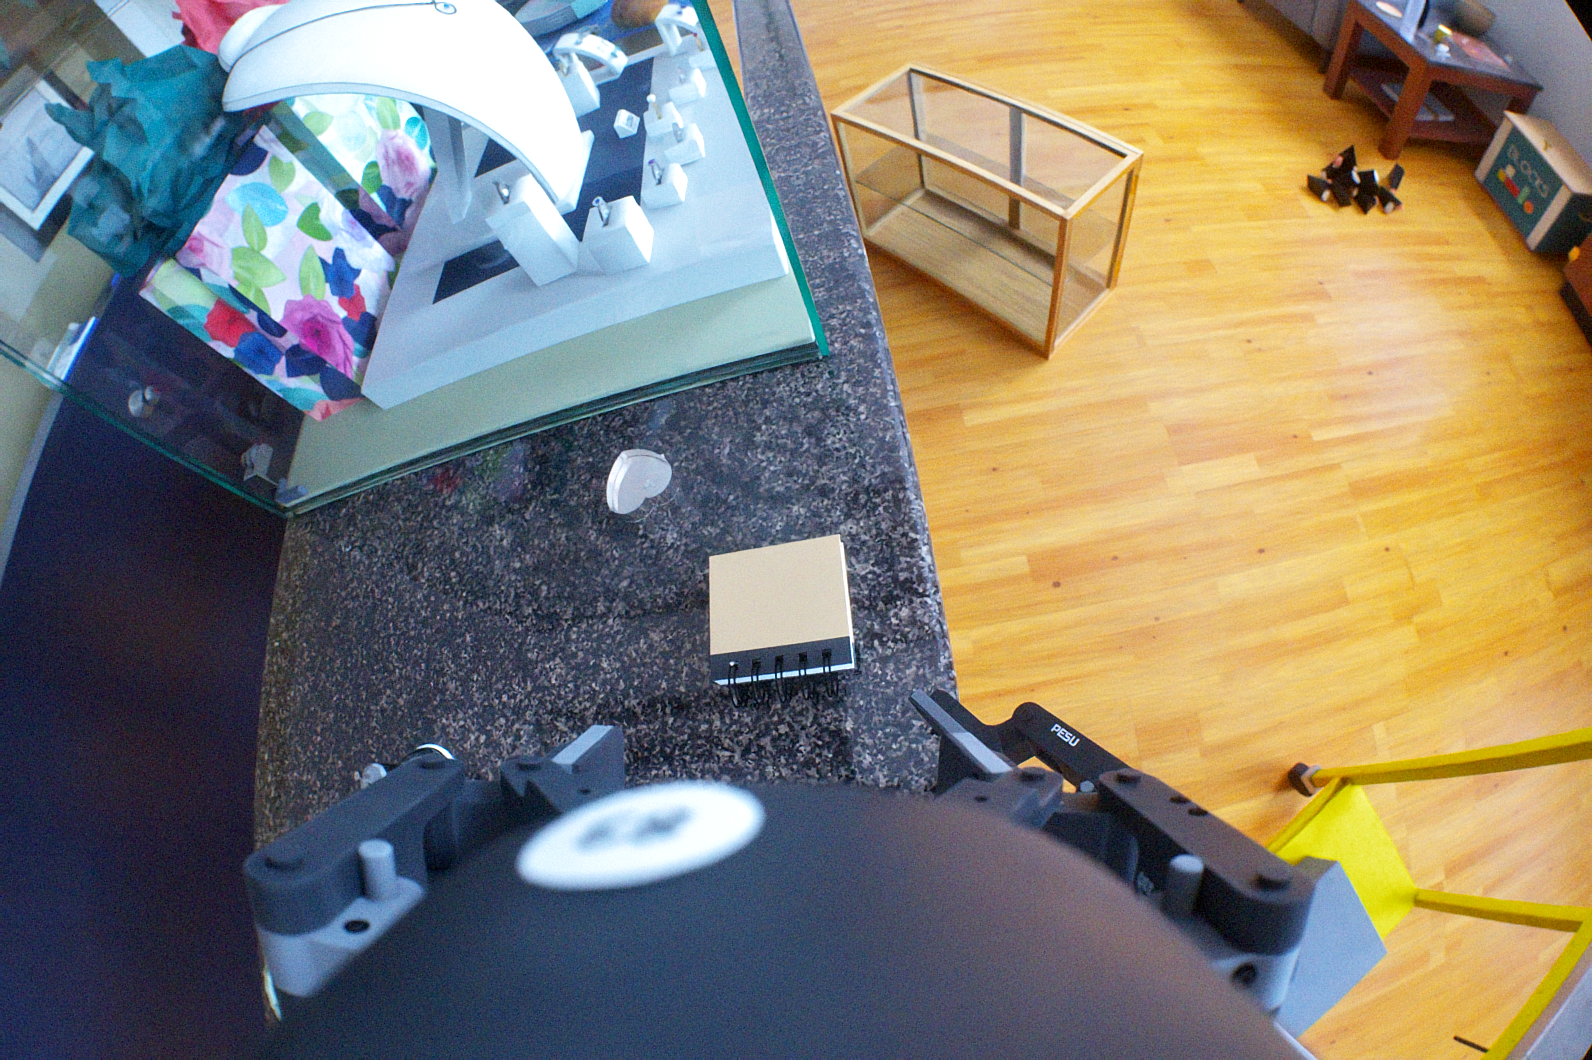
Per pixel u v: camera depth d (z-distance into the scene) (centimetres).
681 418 43.0
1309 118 144.7
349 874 6.5
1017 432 134.4
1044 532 125.2
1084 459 128.2
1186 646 109.3
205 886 82.6
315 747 42.1
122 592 80.6
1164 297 136.3
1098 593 117.9
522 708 38.4
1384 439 108.2
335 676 43.9
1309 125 143.7
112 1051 47.4
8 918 40.2
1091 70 173.7
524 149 41.2
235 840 93.4
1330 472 110.6
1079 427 130.9
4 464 120.5
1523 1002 51.7
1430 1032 61.1
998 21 196.6
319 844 6.6
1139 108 161.9
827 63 207.1
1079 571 120.5
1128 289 139.6
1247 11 172.4
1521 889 63.3
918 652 33.5
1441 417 104.3
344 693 43.1
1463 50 87.9
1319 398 116.5
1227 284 132.8
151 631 86.0
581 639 39.0
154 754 80.7
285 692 45.1
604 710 36.9
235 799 96.6
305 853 6.3
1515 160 94.6
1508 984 56.0
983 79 182.8
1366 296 120.2
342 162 49.2
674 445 42.4
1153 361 131.4
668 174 43.5
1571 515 82.6
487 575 42.9
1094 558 120.5
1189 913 6.6
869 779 31.8
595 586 40.1
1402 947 72.1
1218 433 121.4
